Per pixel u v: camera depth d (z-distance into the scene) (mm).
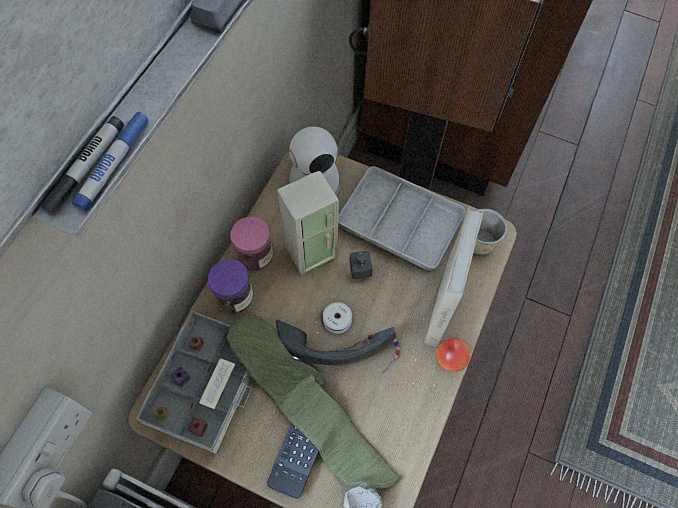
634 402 1573
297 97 1314
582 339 1651
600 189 1861
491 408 1567
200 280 1206
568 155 1914
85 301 841
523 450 1523
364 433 1045
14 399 771
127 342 1011
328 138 1130
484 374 1605
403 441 1040
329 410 1031
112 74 684
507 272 1735
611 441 1529
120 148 668
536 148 1923
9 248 655
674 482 1487
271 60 1110
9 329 708
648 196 1847
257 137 1192
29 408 811
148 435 1037
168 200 953
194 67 739
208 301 1145
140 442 1241
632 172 1890
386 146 1844
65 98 628
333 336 1119
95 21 624
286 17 1096
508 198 1842
